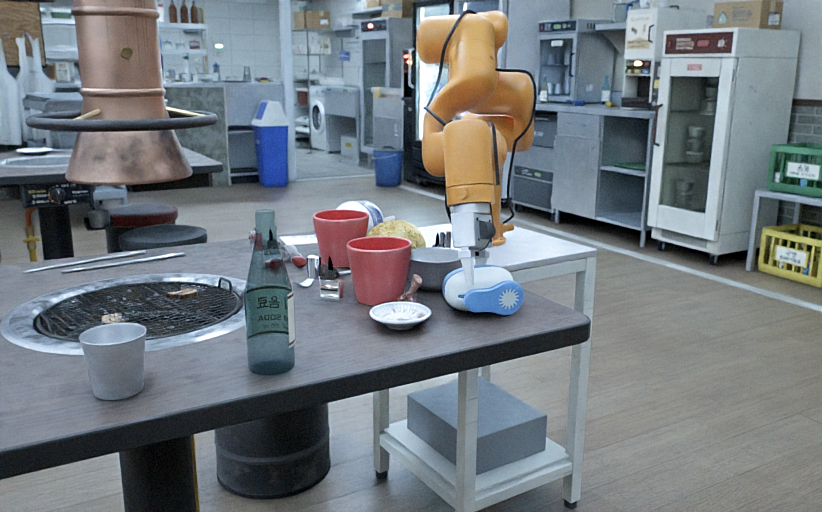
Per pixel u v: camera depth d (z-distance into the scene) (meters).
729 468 2.067
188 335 1.030
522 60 5.621
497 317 1.127
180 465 1.195
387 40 7.793
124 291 1.240
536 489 1.954
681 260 4.336
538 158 5.414
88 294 1.234
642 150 5.022
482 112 1.619
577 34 5.166
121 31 1.006
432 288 1.252
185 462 1.206
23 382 0.880
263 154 6.711
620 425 2.311
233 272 1.360
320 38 10.542
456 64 1.282
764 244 4.060
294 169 7.155
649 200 4.490
